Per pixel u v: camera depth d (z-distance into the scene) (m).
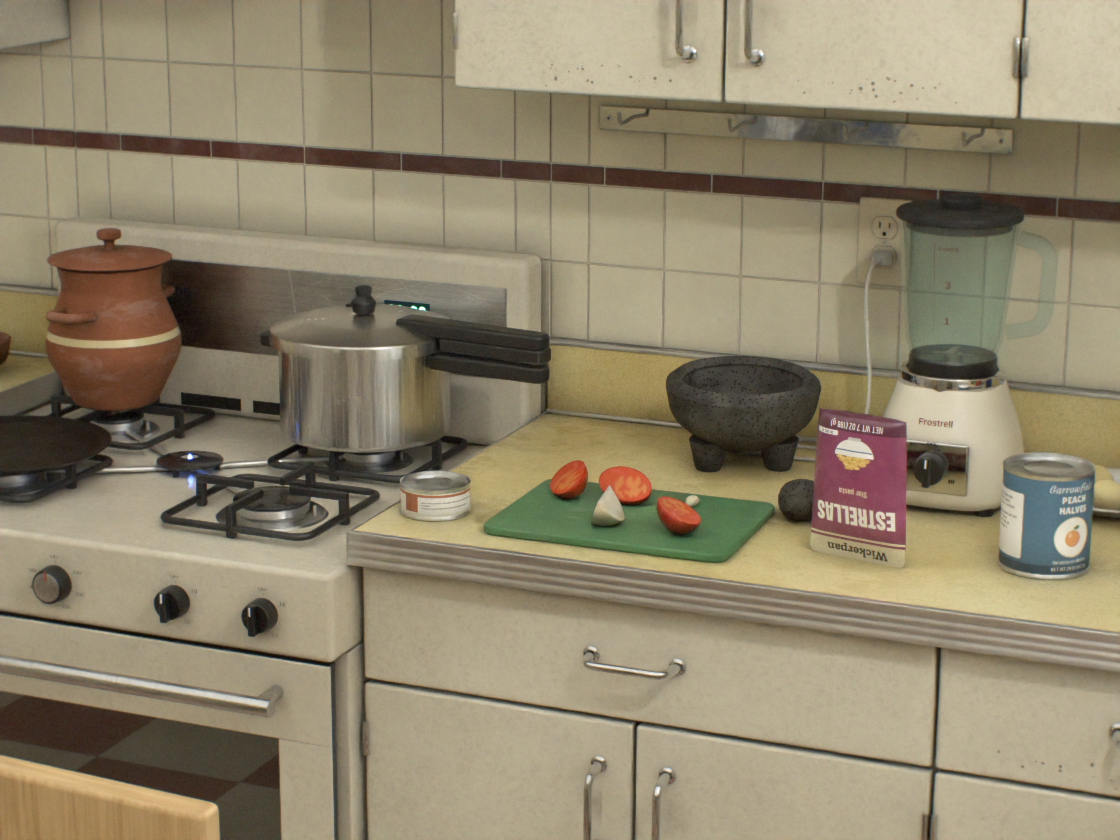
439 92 3.315
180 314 3.472
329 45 3.362
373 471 3.209
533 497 2.919
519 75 2.913
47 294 3.630
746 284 3.209
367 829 2.957
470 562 2.761
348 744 2.887
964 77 2.705
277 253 3.387
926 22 2.706
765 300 3.204
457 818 2.882
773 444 3.046
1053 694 2.554
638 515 2.849
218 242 3.421
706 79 2.823
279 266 3.391
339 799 2.911
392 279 3.325
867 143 3.094
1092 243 3.017
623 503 2.884
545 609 2.767
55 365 3.333
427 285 3.306
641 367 3.284
